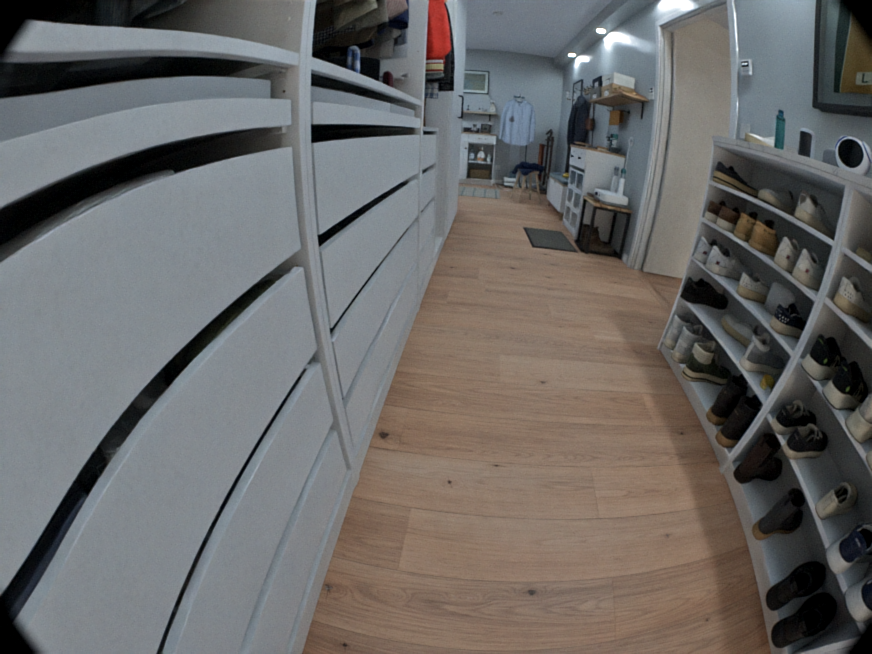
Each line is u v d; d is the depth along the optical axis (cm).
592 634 50.6
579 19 239.1
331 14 57.4
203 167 25.5
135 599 13.8
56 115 7.7
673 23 119.1
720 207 100.2
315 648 47.4
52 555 7.9
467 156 518.7
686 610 48.8
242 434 37.7
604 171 257.2
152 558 18.5
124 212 17.2
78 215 13.2
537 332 159.6
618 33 206.9
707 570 57.1
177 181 22.5
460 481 91.5
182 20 27.6
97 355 16.2
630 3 144.9
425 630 54.9
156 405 24.2
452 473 93.8
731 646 32.7
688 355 126.4
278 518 45.9
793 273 58.9
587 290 203.6
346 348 75.5
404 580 65.8
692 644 39.0
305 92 39.4
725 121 160.3
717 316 115.8
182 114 20.1
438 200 236.2
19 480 6.6
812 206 48.8
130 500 17.9
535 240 282.1
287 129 41.1
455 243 264.7
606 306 186.6
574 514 81.2
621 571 64.4
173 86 18.8
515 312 175.1
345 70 49.8
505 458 98.7
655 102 175.5
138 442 20.4
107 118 11.9
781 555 45.2
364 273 82.7
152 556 18.6
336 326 72.5
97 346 16.2
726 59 128.3
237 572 32.4
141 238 19.8
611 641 47.8
